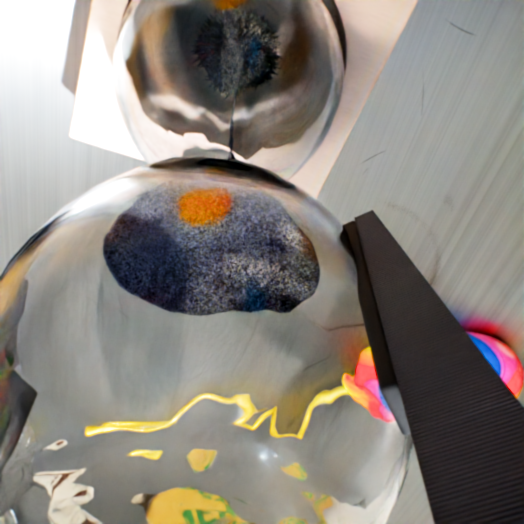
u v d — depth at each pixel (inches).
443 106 7.79
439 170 8.41
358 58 6.59
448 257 9.43
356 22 6.35
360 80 6.76
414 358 2.09
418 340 2.15
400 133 8.06
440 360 2.02
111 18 6.38
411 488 13.96
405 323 2.27
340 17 6.65
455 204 8.78
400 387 2.00
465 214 8.89
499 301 10.02
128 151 7.42
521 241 9.19
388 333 2.26
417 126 7.98
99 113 7.10
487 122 7.92
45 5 7.09
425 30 7.17
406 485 13.88
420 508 14.55
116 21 6.40
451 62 7.41
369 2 6.21
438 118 7.90
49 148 8.33
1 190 8.81
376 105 7.80
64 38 7.33
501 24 7.10
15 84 7.74
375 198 8.74
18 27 7.26
